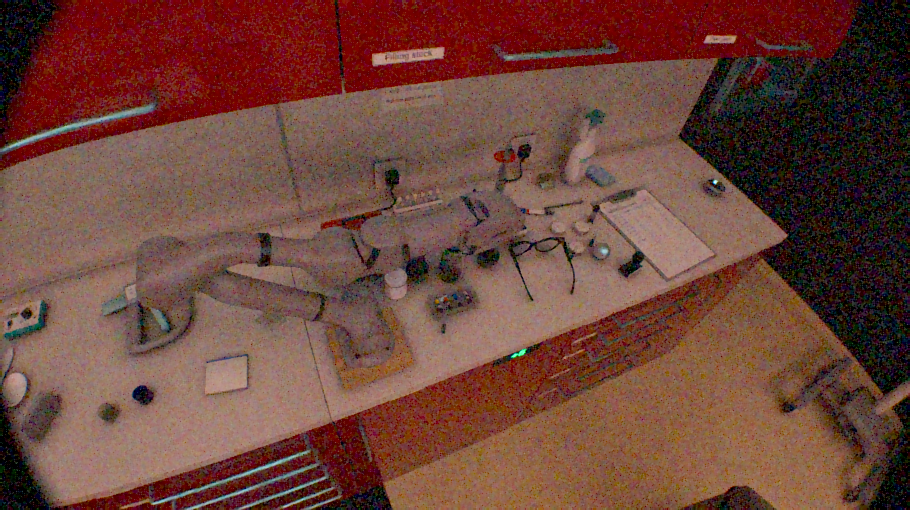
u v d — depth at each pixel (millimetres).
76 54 363
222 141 841
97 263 904
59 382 727
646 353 1653
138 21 374
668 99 1363
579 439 1680
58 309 826
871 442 1534
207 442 708
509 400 1270
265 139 883
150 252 476
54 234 799
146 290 459
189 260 472
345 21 473
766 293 2314
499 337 915
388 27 500
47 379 725
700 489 1583
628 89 1247
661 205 1269
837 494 1579
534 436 1671
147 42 393
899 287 1672
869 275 1807
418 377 836
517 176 1287
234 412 749
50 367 742
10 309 778
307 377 811
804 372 1987
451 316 937
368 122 963
